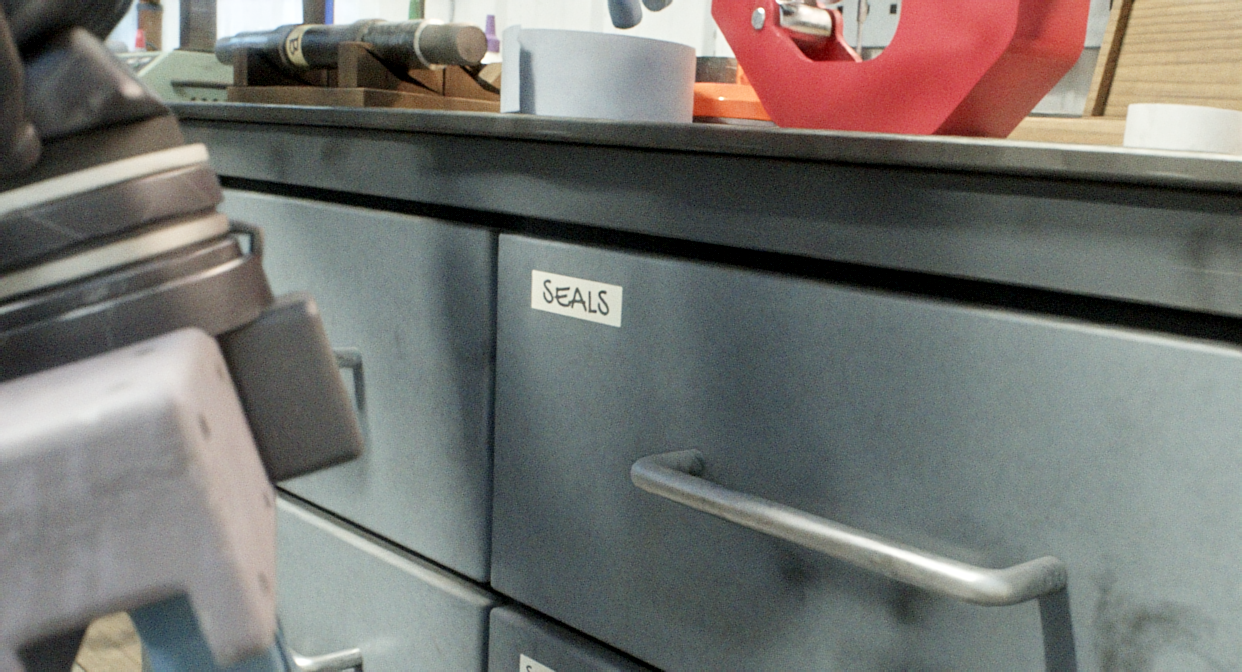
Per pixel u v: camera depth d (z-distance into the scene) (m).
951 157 0.466
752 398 0.581
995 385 0.488
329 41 0.836
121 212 0.233
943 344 0.502
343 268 0.825
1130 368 0.447
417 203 1.221
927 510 0.519
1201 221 0.416
